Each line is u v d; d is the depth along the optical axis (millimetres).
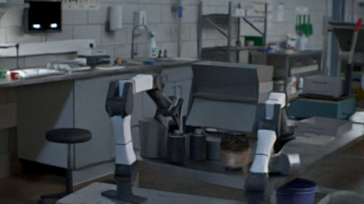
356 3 12969
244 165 2624
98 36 6107
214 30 8002
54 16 5442
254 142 2828
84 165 5091
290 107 3951
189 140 2780
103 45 6188
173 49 7248
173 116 2662
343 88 3931
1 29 5054
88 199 2467
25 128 5251
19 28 5222
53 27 5446
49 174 5407
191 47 7574
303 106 3903
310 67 10984
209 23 7880
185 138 2878
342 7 12188
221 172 2601
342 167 5865
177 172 2688
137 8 6592
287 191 3580
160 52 6592
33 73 4648
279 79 9878
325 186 5210
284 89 8643
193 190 5044
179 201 2473
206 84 2923
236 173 2589
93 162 5185
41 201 4523
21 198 4692
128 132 2440
